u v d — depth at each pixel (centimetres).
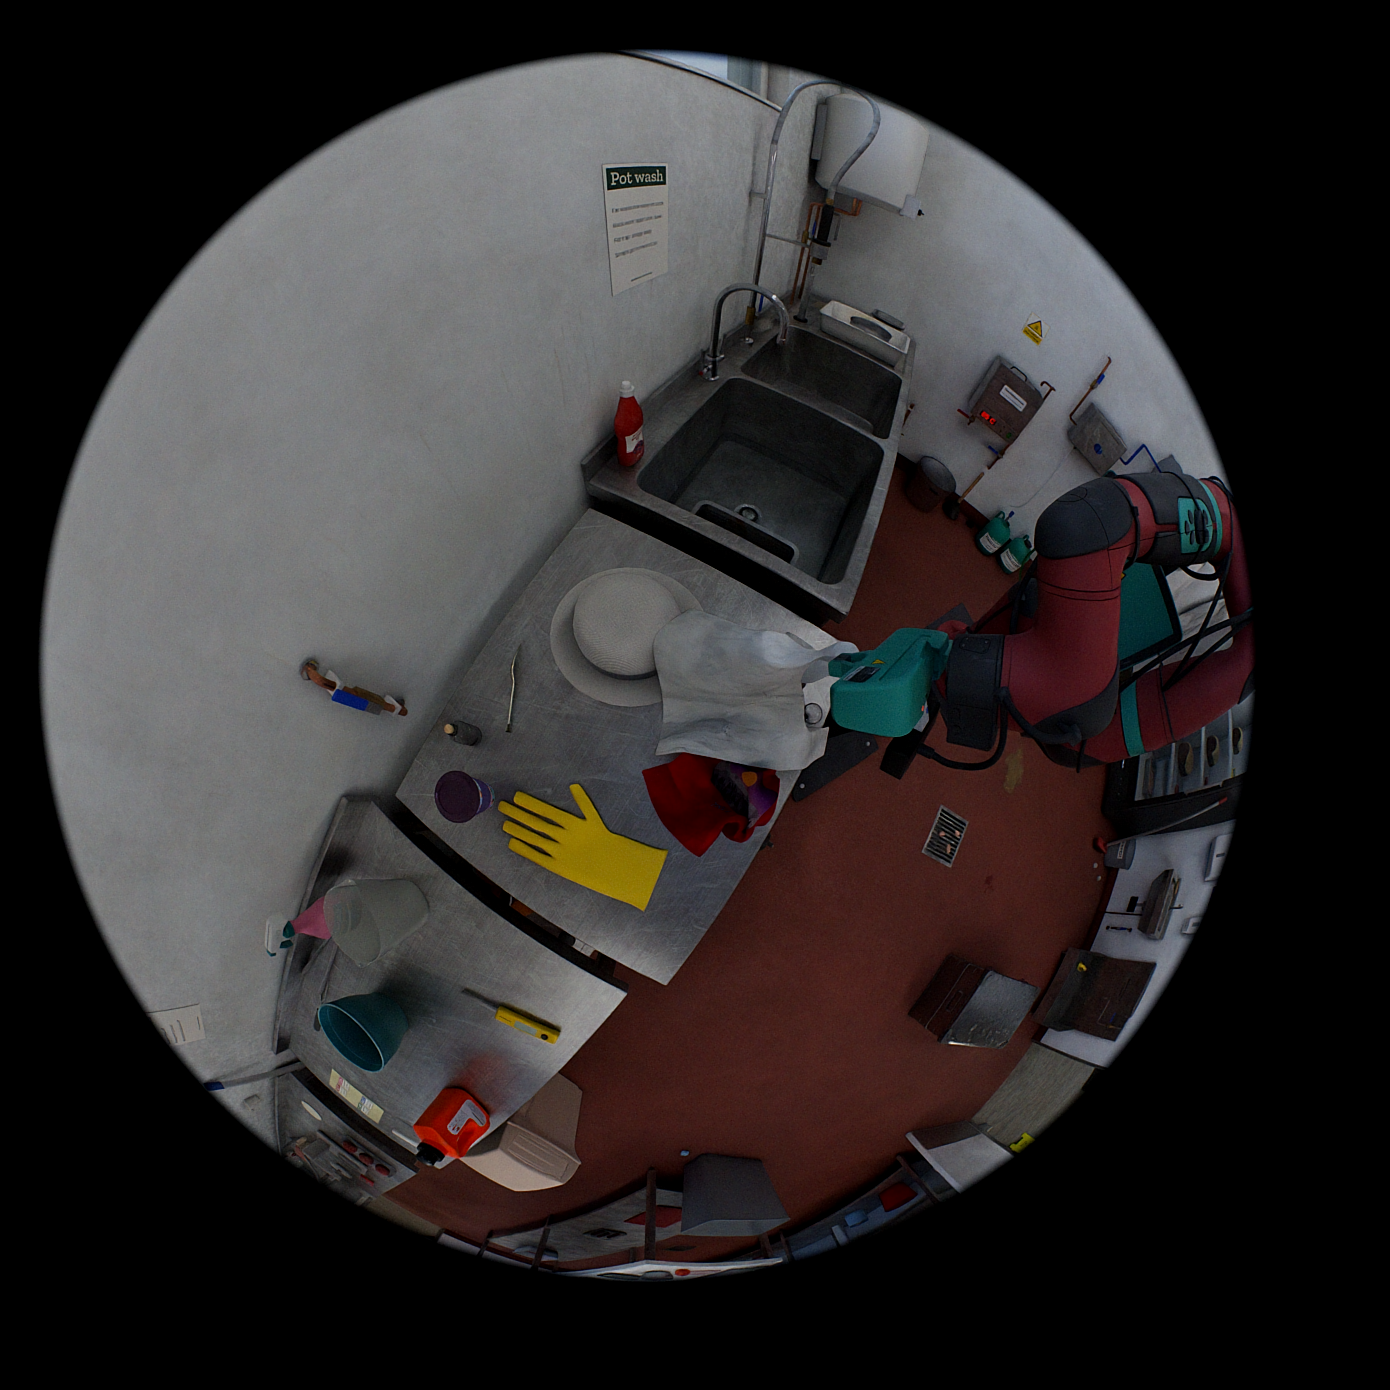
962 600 173.5
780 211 61.5
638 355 70.7
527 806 63.8
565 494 81.9
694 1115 99.4
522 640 73.8
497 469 58.5
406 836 63.0
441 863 63.3
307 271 11.0
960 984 96.1
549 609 75.5
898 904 131.5
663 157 25.2
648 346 71.2
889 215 60.0
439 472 47.6
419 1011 50.8
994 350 89.6
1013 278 45.0
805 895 136.5
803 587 76.0
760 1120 94.9
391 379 30.7
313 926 42.3
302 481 28.1
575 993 54.4
